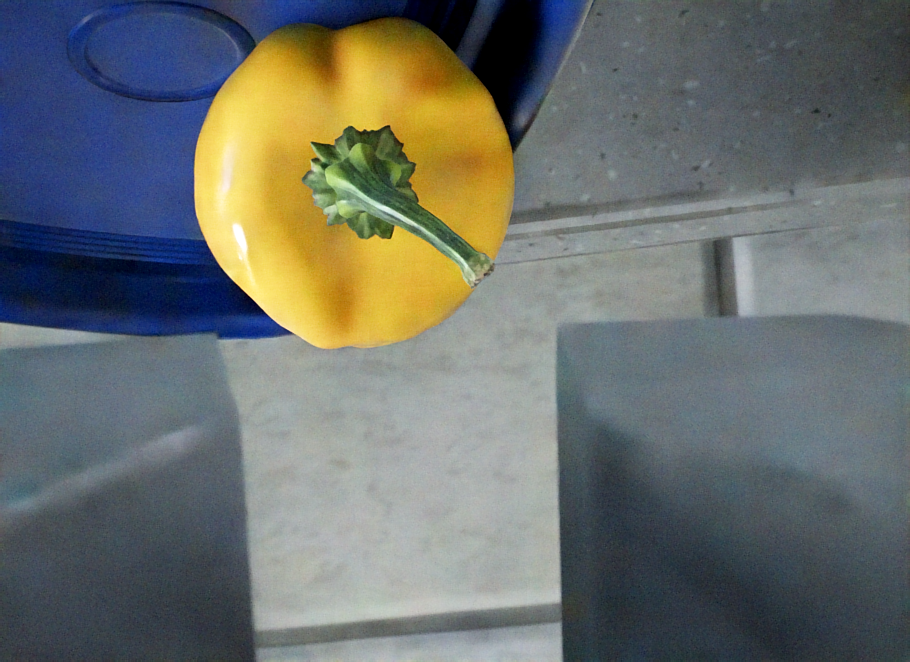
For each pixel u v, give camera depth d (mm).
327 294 283
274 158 278
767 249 398
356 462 398
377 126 279
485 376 400
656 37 400
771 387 71
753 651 61
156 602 64
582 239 394
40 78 305
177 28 295
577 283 403
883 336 83
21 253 351
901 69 388
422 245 281
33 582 57
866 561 56
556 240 394
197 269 358
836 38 393
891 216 389
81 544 59
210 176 282
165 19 293
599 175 392
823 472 57
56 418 70
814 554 58
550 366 398
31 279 354
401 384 402
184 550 65
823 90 389
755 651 61
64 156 324
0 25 294
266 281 283
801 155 385
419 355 404
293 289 282
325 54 281
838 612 57
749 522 61
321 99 278
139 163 327
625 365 77
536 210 392
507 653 379
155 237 348
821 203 385
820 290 393
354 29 281
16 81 306
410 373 403
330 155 278
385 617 386
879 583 55
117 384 77
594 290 402
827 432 62
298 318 285
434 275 283
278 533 396
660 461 65
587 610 75
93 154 324
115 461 61
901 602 54
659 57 398
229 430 68
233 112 280
